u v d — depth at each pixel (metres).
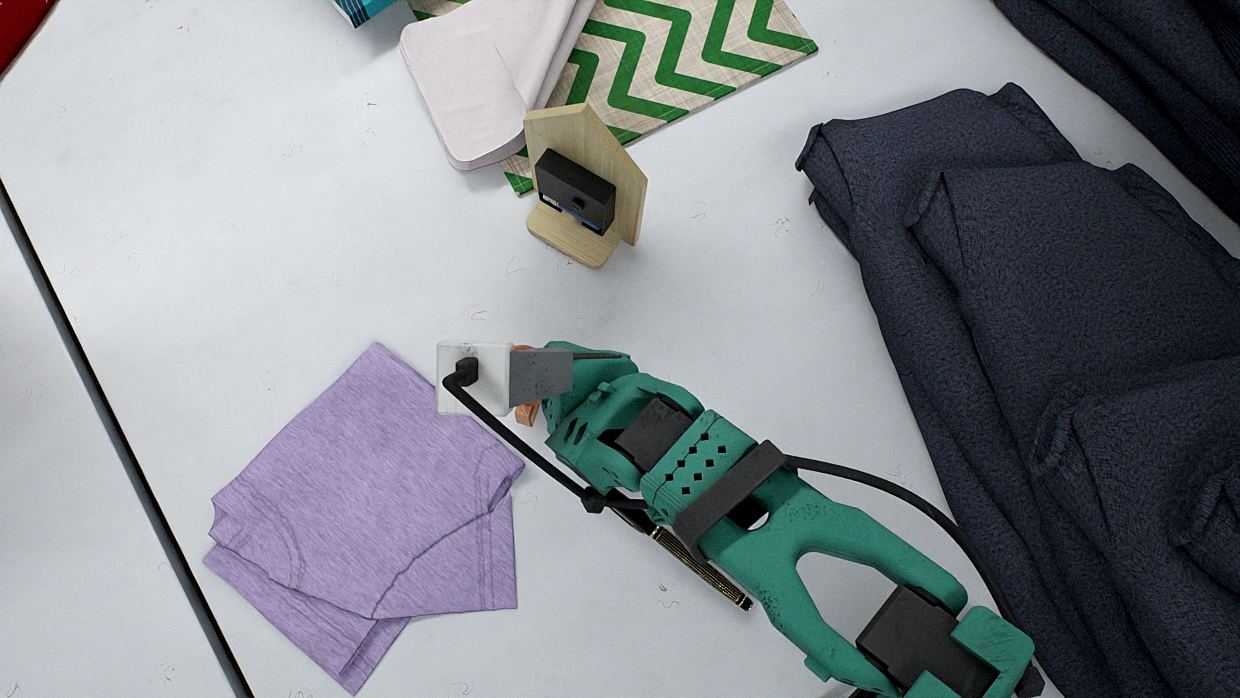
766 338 0.563
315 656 0.504
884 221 0.534
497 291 0.577
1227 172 0.546
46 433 0.552
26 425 0.554
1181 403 0.437
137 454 0.547
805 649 0.297
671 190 0.599
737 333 0.565
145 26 0.651
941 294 0.519
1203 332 0.477
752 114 0.617
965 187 0.515
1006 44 0.632
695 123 0.615
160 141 0.619
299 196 0.602
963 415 0.494
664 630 0.508
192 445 0.548
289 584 0.511
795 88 0.623
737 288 0.575
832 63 0.629
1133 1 0.525
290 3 0.655
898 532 0.523
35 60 0.643
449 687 0.500
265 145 0.616
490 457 0.530
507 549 0.522
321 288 0.580
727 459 0.332
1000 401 0.482
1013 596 0.488
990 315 0.485
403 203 0.599
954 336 0.507
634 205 0.517
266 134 0.619
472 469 0.531
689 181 0.601
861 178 0.545
